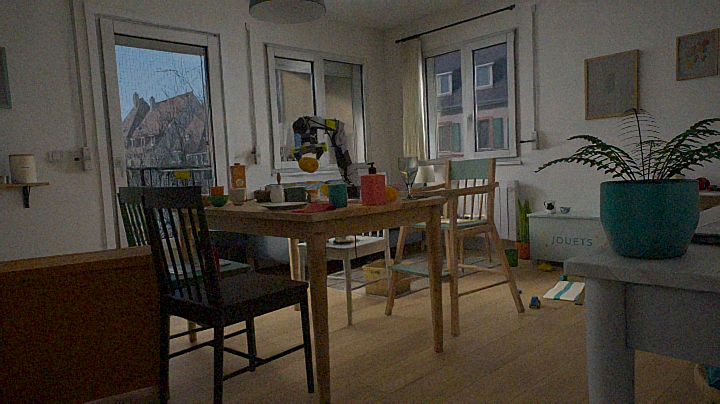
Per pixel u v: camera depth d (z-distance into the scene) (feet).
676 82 12.434
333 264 15.682
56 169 11.775
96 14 12.327
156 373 6.651
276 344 8.675
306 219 6.053
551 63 14.623
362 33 18.462
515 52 15.416
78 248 12.116
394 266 9.672
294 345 8.577
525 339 8.324
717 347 2.228
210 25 14.301
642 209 2.436
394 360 7.691
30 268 5.927
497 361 7.468
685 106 12.340
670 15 12.417
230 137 14.782
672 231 2.416
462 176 10.266
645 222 2.434
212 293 5.608
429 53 17.780
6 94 11.060
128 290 6.444
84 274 6.199
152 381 6.622
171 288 6.319
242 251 13.811
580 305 10.085
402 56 17.979
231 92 14.826
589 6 13.747
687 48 12.179
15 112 11.227
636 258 2.525
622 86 13.250
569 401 6.162
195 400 6.697
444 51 17.328
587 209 14.229
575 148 14.325
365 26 18.476
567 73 14.314
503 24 15.616
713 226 3.051
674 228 2.410
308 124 7.524
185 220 8.844
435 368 7.317
